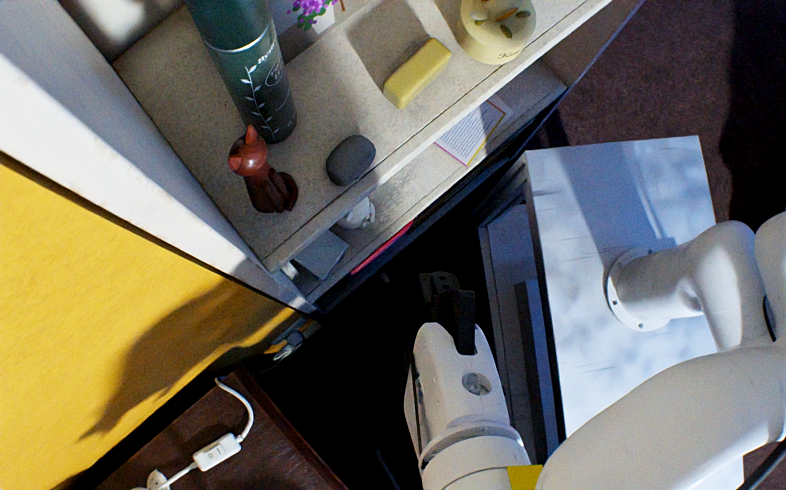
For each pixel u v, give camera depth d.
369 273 1.555
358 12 0.614
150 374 0.556
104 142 0.190
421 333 0.513
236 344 0.821
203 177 0.583
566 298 0.986
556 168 1.013
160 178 0.279
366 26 0.612
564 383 0.969
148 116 0.586
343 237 1.079
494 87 0.612
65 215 0.205
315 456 0.779
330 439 1.187
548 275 0.990
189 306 0.456
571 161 1.016
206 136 0.589
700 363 0.344
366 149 0.571
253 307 0.673
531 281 1.351
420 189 1.097
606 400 0.969
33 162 0.164
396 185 1.096
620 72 1.697
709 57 1.725
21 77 0.132
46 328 0.272
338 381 1.546
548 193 1.007
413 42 0.613
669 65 1.711
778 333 0.637
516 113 1.126
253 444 0.767
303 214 0.584
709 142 1.687
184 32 0.601
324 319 1.564
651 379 0.351
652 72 1.704
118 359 0.423
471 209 1.620
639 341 0.984
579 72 1.071
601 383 0.972
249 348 0.970
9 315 0.228
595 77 1.690
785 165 1.696
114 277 0.291
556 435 1.310
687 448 0.304
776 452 0.299
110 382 0.461
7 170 0.156
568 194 1.009
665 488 0.299
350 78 0.604
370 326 1.171
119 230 0.252
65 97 0.173
